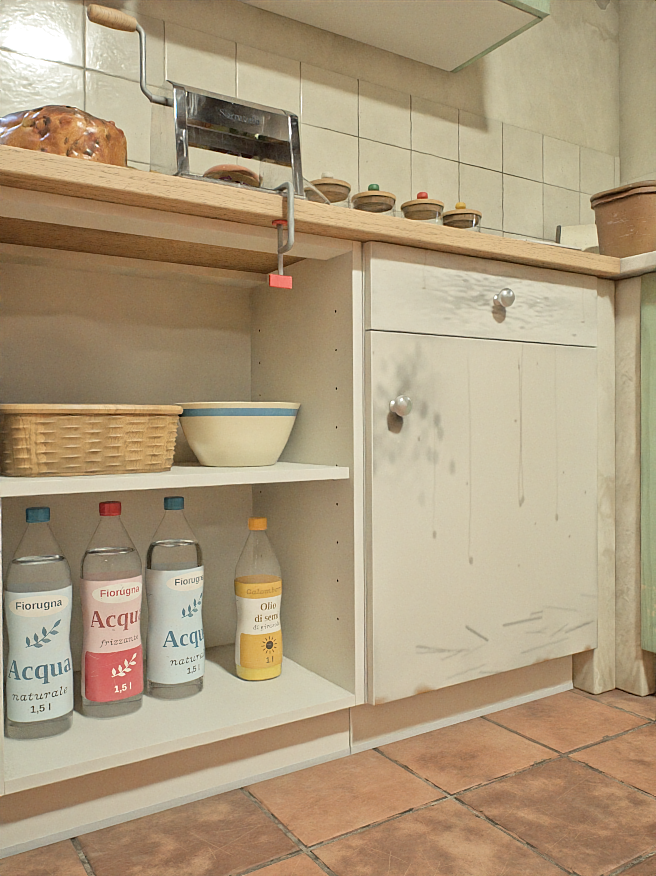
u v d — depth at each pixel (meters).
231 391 1.461
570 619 1.426
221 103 1.012
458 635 1.271
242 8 1.499
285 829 1.009
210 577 1.440
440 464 1.245
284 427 1.219
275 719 1.102
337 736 1.216
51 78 1.290
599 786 1.116
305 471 1.140
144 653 1.371
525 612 1.359
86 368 1.309
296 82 1.555
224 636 1.458
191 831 1.000
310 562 1.294
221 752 1.104
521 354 1.348
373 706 1.255
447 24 1.585
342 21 1.570
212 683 1.237
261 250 1.163
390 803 1.069
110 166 0.909
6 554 1.241
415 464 1.216
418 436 1.219
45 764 0.944
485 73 1.862
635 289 1.471
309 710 1.134
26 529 1.258
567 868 0.914
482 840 0.973
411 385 1.210
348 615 1.194
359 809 1.053
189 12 1.438
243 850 0.954
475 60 1.742
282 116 1.063
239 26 1.496
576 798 1.080
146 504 1.370
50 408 0.979
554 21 1.997
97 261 1.247
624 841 0.968
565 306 1.411
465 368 1.274
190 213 1.014
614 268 1.434
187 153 0.976
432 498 1.237
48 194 0.922
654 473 1.430
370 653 1.180
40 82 1.281
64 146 0.927
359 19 1.563
